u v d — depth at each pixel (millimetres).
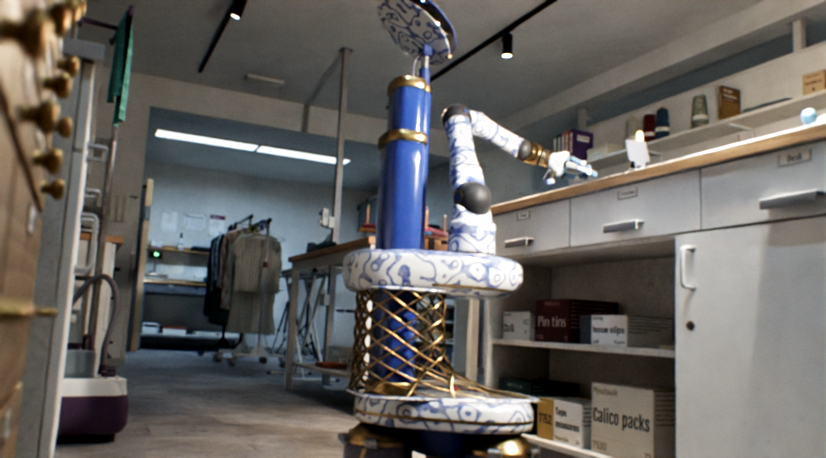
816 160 1432
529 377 2592
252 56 5663
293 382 5161
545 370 2626
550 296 2670
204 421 2974
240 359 7850
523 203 2357
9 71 507
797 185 1465
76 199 1170
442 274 1833
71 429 2289
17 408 989
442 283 1839
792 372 1433
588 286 2479
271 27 5087
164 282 9008
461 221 1965
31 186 859
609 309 2260
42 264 1137
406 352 1840
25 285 884
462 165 2045
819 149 1429
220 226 10034
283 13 4847
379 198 1963
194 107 6376
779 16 4208
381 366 1831
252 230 7366
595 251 2110
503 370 2547
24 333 962
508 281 1927
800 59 4118
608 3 4463
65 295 1148
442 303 1869
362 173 9778
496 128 2317
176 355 8003
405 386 1821
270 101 6692
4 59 474
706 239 1665
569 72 5659
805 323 1419
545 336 2289
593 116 6749
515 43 5149
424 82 1961
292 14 4855
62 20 632
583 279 2507
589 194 2072
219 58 5743
